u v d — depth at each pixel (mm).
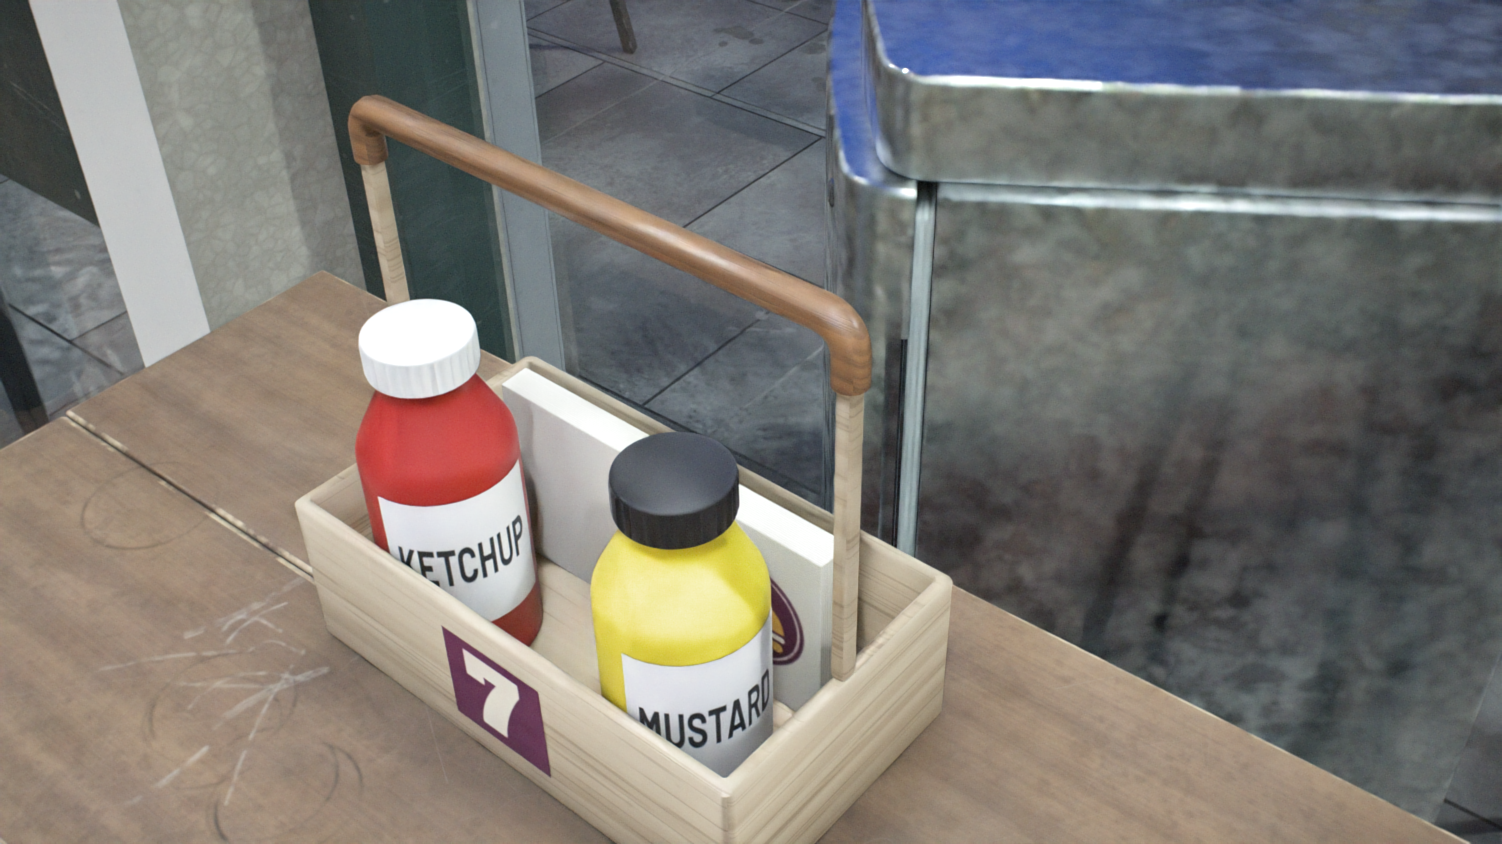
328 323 808
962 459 1402
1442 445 1334
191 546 675
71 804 567
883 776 571
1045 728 588
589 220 476
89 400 759
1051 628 1518
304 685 610
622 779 519
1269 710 1554
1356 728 1556
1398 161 1194
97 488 707
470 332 535
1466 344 1270
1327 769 1598
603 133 3205
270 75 946
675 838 515
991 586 1493
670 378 2535
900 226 1261
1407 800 1613
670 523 462
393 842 551
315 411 749
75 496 702
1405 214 1208
